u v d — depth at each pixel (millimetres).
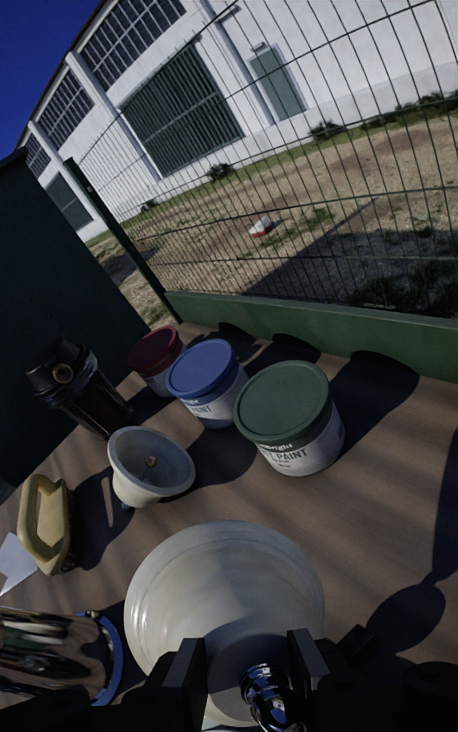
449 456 248
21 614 218
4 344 782
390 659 156
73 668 201
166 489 327
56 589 336
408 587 190
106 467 481
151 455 405
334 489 288
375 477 275
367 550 229
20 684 167
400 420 304
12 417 820
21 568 388
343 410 352
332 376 398
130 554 337
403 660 151
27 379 833
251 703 63
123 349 993
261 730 125
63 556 340
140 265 2235
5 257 746
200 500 355
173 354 505
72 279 864
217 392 389
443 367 293
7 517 502
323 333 404
